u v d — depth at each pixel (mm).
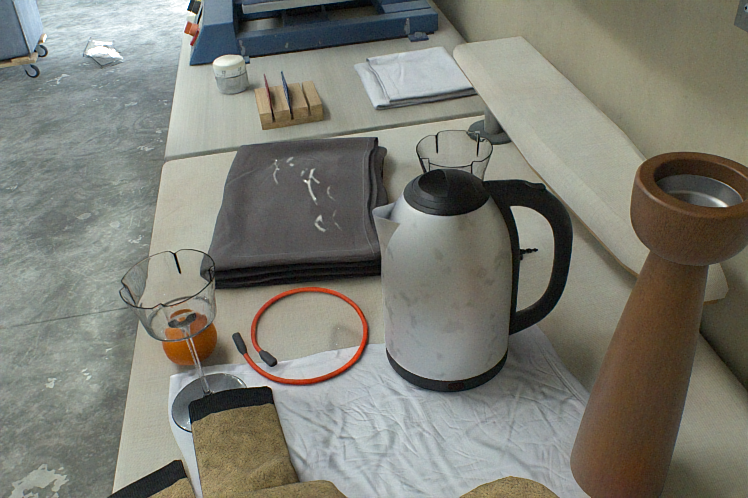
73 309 2189
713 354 698
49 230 2572
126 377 1932
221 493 581
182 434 661
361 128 1157
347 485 603
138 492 604
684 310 449
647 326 464
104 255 2417
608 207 665
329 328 767
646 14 761
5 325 2150
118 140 3140
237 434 643
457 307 610
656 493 561
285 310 797
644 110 798
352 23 1450
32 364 2001
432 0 1734
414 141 1105
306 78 1345
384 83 1258
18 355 2036
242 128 1187
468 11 1437
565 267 661
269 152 1042
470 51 1012
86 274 2334
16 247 2496
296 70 1381
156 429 669
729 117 648
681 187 446
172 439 658
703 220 386
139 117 3325
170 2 4838
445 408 664
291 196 936
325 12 1508
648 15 758
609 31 851
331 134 1153
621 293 779
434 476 604
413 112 1190
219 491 585
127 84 3674
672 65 727
